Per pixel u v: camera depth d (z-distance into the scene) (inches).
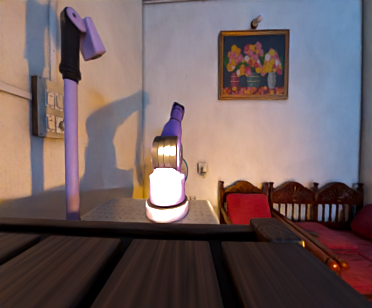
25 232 4.07
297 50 48.64
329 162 48.94
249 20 49.49
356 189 47.28
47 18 17.15
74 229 4.10
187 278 2.28
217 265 2.96
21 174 14.63
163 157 15.81
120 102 35.99
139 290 2.07
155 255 2.80
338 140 48.52
